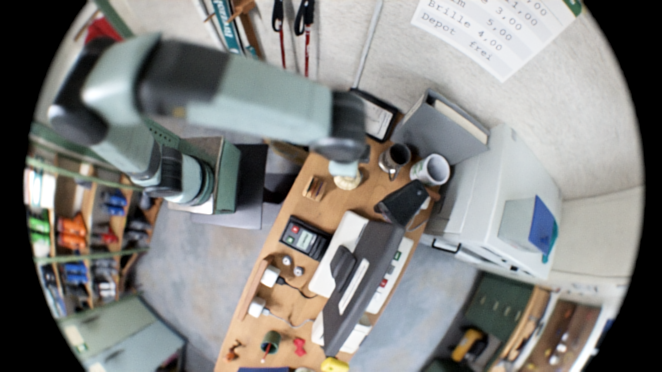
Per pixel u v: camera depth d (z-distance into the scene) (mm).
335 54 651
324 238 658
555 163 434
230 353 582
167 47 78
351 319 305
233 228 1591
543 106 316
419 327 1570
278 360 620
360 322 600
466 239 514
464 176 674
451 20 304
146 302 1296
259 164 765
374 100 803
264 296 669
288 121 163
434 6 290
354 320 305
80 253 484
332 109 204
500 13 190
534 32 158
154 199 1495
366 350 1500
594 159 215
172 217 1541
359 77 718
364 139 219
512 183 464
